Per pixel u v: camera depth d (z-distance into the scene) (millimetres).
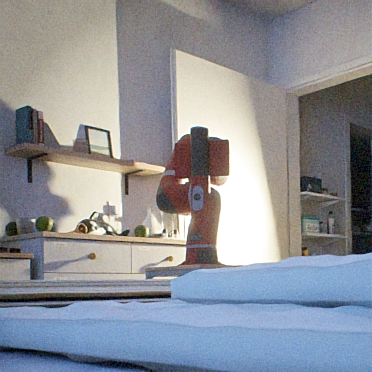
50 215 3193
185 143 2702
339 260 519
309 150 4788
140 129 3620
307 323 388
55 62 3248
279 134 4246
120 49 3542
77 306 803
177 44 3848
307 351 350
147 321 476
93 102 3400
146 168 3397
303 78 4220
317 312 445
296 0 4155
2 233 3013
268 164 4153
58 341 558
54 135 3065
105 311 570
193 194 2627
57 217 3220
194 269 2429
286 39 4349
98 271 2880
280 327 382
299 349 354
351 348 328
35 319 608
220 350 403
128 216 3537
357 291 444
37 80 3173
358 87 5308
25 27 3142
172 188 2725
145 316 488
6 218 3029
